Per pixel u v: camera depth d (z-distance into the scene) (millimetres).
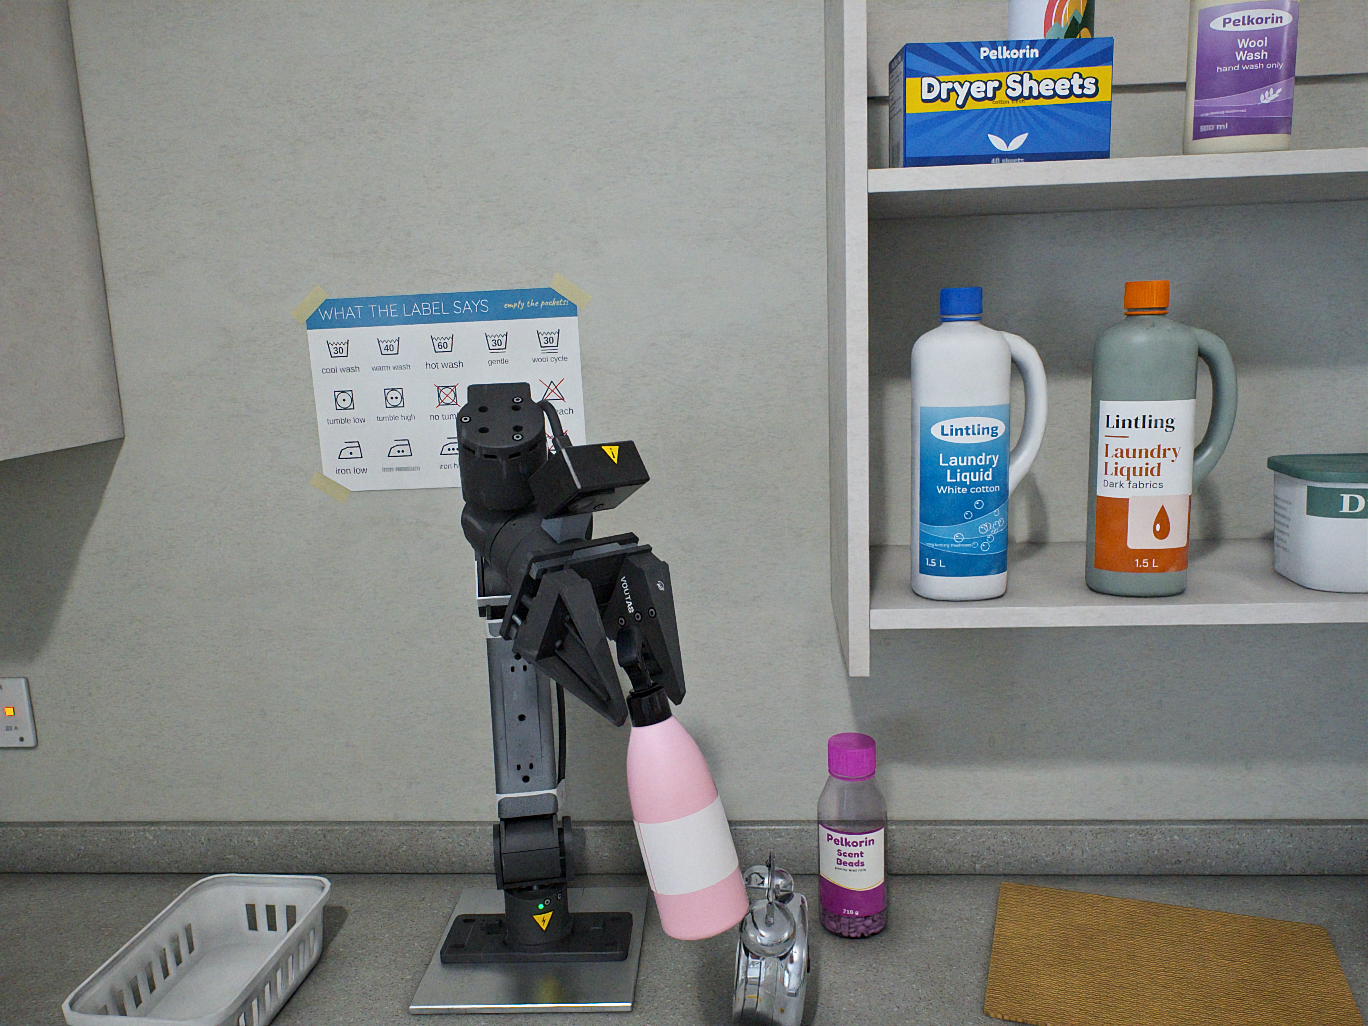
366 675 1245
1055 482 1151
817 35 1084
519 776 1042
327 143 1136
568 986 1027
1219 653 1174
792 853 1229
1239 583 963
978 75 852
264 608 1238
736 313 1141
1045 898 1158
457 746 1254
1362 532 905
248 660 1251
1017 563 1068
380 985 1054
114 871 1291
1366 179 887
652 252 1135
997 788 1220
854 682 1207
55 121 1101
